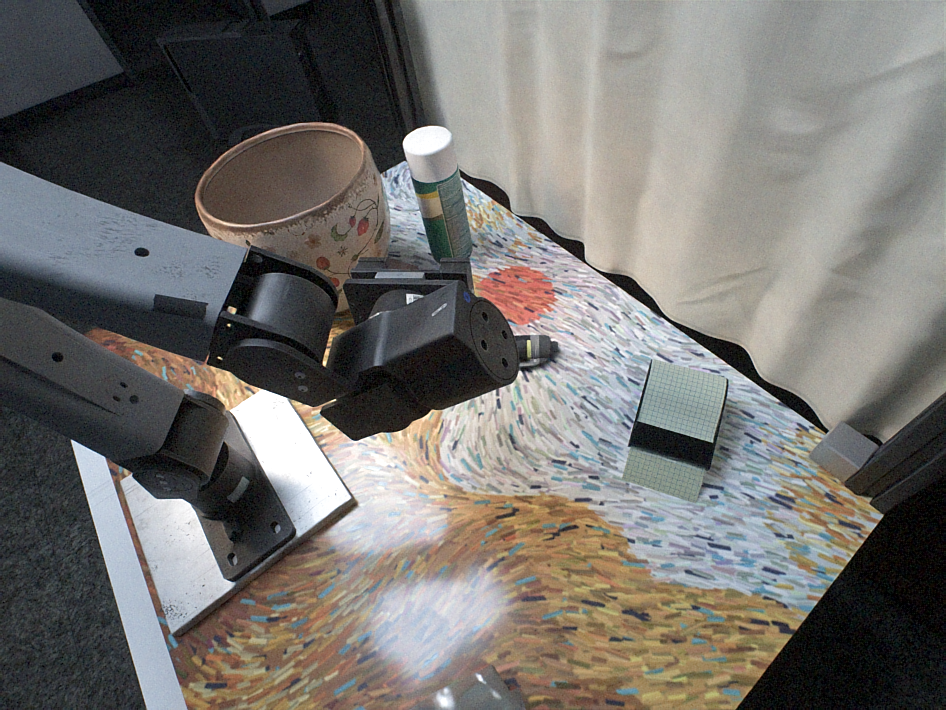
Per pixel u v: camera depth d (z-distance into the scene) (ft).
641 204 1.937
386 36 2.342
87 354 1.174
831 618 3.469
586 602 1.490
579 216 2.307
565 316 2.153
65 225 0.826
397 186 2.829
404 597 1.546
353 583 1.585
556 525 1.635
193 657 1.499
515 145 2.261
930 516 2.714
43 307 0.835
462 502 1.711
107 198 7.547
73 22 8.939
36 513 4.526
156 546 1.671
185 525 1.706
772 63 1.238
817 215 1.411
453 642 1.460
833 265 1.398
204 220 1.756
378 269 1.370
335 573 1.608
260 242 1.706
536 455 1.788
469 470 1.778
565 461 1.764
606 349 2.031
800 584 1.462
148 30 11.698
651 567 1.531
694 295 1.920
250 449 1.826
